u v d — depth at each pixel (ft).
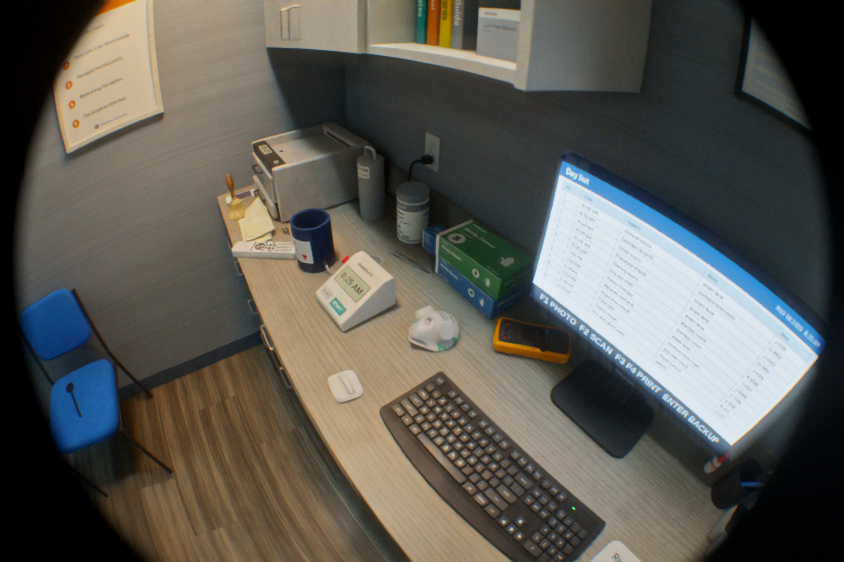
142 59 2.718
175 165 3.746
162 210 3.908
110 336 4.061
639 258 1.603
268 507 3.803
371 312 2.751
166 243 4.158
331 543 3.520
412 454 1.892
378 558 3.409
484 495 1.678
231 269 5.049
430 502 1.693
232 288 5.219
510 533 1.474
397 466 1.869
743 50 0.983
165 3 2.513
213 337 5.408
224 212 4.011
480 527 1.531
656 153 1.750
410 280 3.153
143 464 3.809
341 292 2.756
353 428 2.054
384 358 2.498
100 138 2.856
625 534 1.407
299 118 4.507
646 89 1.632
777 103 0.959
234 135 4.071
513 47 1.389
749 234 1.377
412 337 2.534
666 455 1.784
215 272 4.893
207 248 4.626
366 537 3.643
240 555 3.120
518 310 2.898
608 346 1.942
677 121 1.552
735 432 1.232
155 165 3.558
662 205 1.434
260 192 4.102
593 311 1.970
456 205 3.528
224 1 2.970
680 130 1.559
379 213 3.857
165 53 2.897
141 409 4.596
